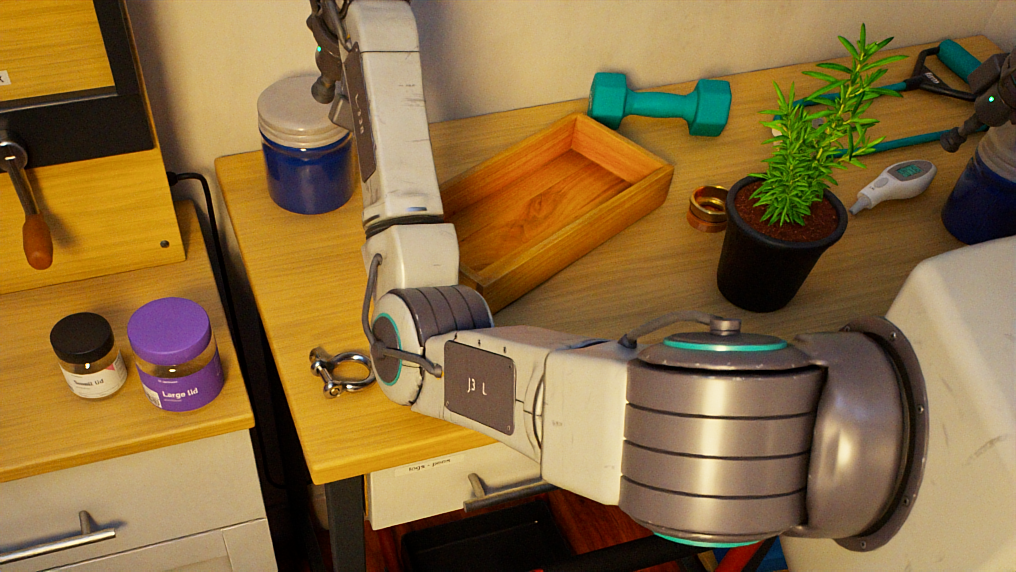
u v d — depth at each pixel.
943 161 1.125
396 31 0.725
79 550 1.041
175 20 0.968
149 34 0.971
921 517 0.436
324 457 0.836
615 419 0.487
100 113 0.871
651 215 1.049
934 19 1.278
